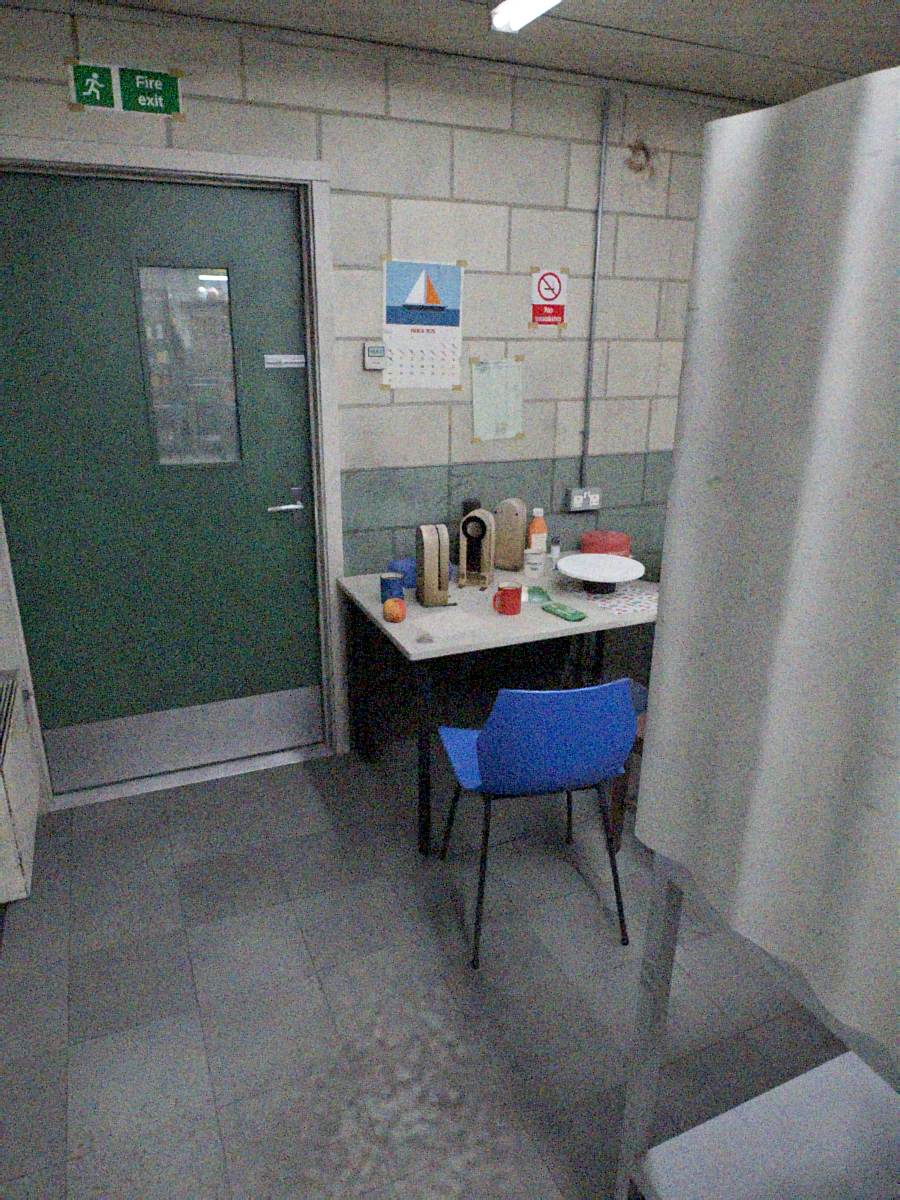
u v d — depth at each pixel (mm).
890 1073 869
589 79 2720
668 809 1141
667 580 1065
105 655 2778
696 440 986
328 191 2510
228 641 2944
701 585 1023
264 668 3034
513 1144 1659
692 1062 1851
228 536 2826
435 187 2654
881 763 797
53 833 2651
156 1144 1648
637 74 2709
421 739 2437
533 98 2694
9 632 2527
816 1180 1368
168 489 2695
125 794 2875
